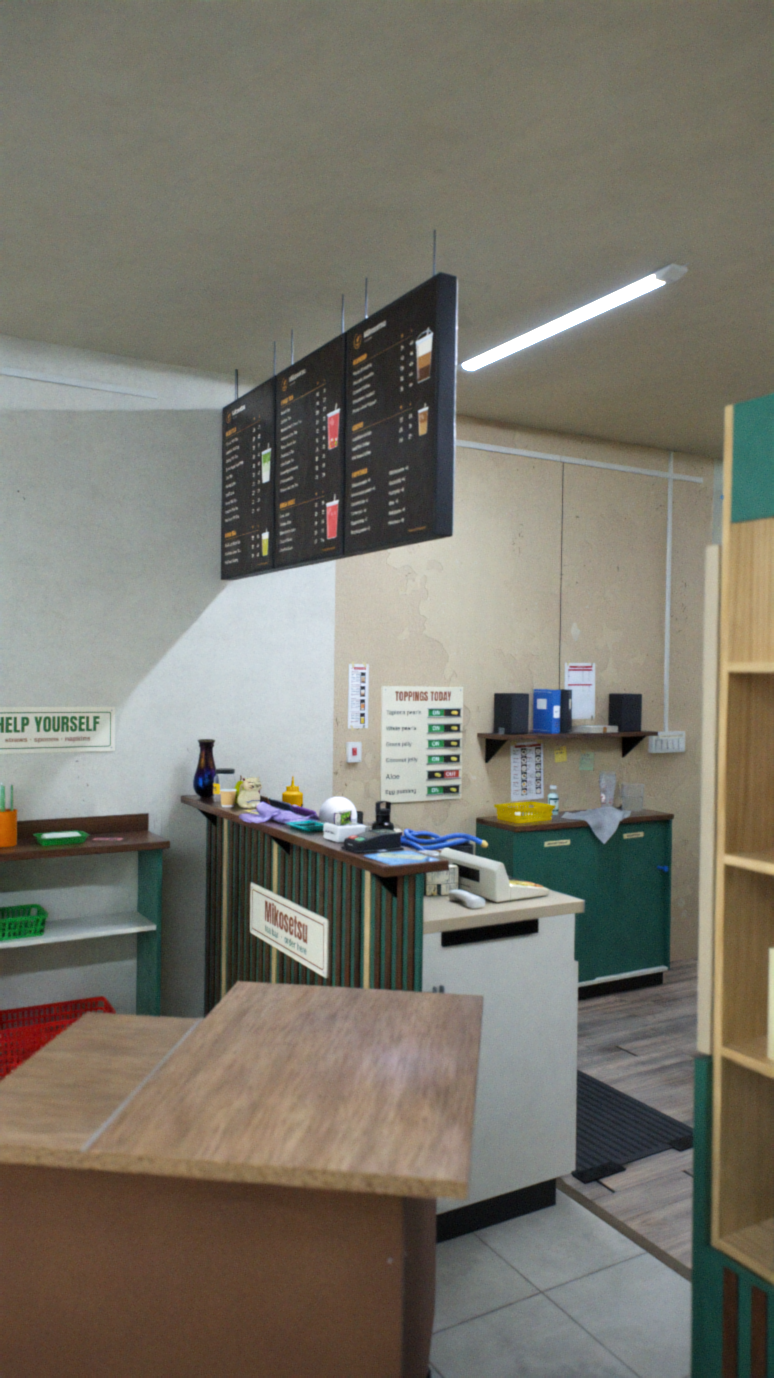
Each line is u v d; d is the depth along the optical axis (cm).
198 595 417.9
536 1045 295.8
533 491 505.8
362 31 197.0
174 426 411.4
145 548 406.3
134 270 315.1
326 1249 160.7
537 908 295.0
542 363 402.0
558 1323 247.4
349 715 454.8
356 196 264.1
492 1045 287.6
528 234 285.3
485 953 285.8
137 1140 158.6
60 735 389.5
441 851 351.9
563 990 300.6
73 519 391.7
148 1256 164.8
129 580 403.2
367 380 310.4
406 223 279.4
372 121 228.5
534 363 402.1
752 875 189.5
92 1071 185.4
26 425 382.3
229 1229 162.9
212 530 420.5
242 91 217.7
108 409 397.8
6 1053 379.8
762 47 200.8
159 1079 182.1
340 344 326.3
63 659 390.8
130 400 402.1
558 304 338.3
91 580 395.6
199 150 242.3
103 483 397.3
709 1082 187.2
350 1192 160.0
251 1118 166.8
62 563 389.9
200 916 421.1
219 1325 163.3
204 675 419.9
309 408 346.4
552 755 515.4
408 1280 166.6
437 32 197.0
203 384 417.4
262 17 193.4
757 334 365.7
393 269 311.0
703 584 568.8
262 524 381.9
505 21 193.5
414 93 217.4
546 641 512.0
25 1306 167.8
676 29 195.4
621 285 321.4
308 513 346.6
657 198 263.3
